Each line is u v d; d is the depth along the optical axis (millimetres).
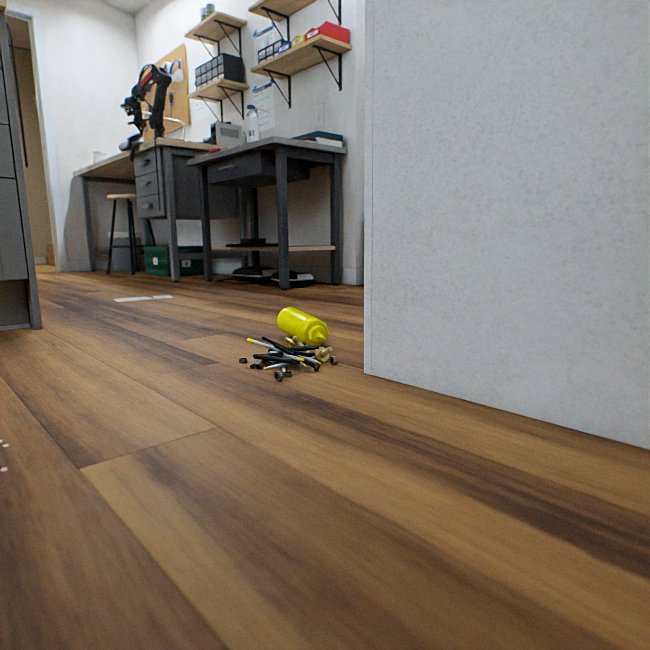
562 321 626
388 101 789
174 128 3967
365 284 881
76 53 4033
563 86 588
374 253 855
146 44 4200
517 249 658
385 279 844
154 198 3029
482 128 673
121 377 903
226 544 402
